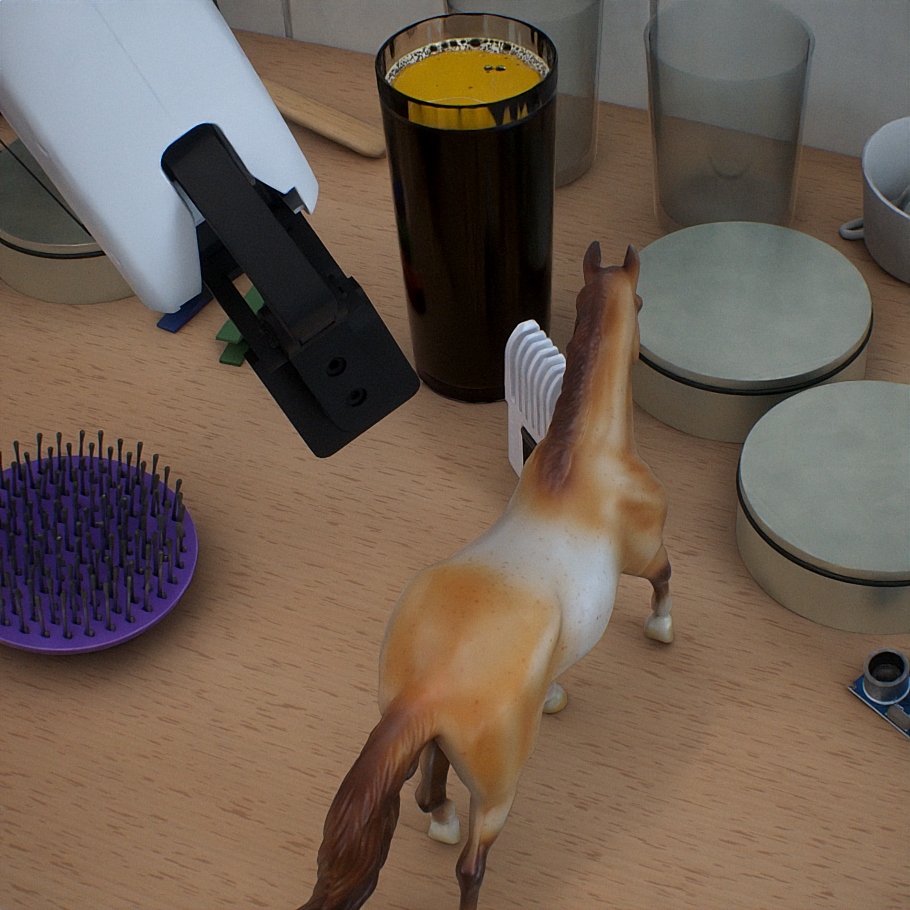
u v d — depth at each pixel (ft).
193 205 1.572
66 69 1.395
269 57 3.540
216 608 2.608
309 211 1.563
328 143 3.338
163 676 2.529
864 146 3.243
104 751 2.445
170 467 2.800
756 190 3.196
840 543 2.485
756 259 2.891
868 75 3.154
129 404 2.898
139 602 2.531
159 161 1.465
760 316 2.800
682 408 2.776
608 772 2.391
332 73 3.491
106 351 2.985
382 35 3.505
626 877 2.281
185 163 1.479
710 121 3.340
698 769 2.387
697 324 2.794
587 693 2.480
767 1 3.146
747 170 3.235
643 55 3.311
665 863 2.292
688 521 2.681
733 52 3.234
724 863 2.287
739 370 2.722
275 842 2.338
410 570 2.641
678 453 2.774
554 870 2.293
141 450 2.632
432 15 3.434
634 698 2.470
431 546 2.671
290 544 2.684
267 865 2.315
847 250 3.078
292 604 2.608
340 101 3.427
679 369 2.734
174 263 1.521
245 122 1.485
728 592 2.587
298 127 3.377
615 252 3.096
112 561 2.539
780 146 3.280
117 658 2.553
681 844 2.310
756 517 2.532
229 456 2.811
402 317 3.007
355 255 3.119
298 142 3.345
